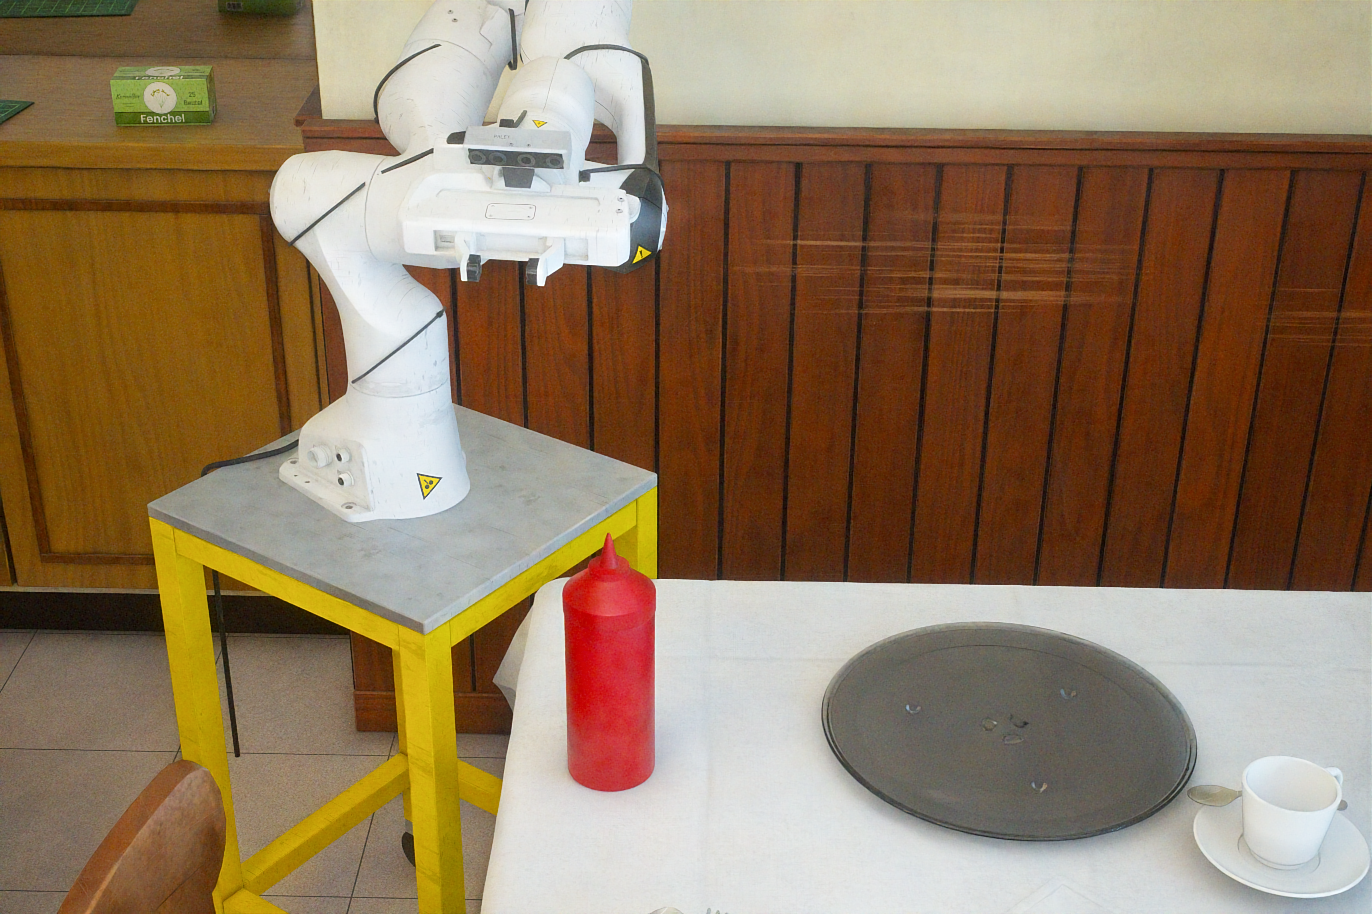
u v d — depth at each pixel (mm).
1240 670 1845
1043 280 2635
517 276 2650
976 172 2565
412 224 1622
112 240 2869
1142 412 2726
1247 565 2840
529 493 2139
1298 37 2489
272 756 2954
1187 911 1536
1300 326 2660
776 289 2650
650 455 2775
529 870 1573
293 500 2119
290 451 2224
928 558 2846
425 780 1997
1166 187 2569
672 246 2623
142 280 2898
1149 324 2663
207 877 1600
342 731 3014
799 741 1736
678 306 2664
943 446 2758
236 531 2057
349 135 2536
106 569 3139
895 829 1624
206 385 2979
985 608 1942
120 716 3045
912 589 1973
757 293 2653
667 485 2797
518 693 1815
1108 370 2697
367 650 2943
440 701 1958
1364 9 2470
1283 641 1892
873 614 1930
